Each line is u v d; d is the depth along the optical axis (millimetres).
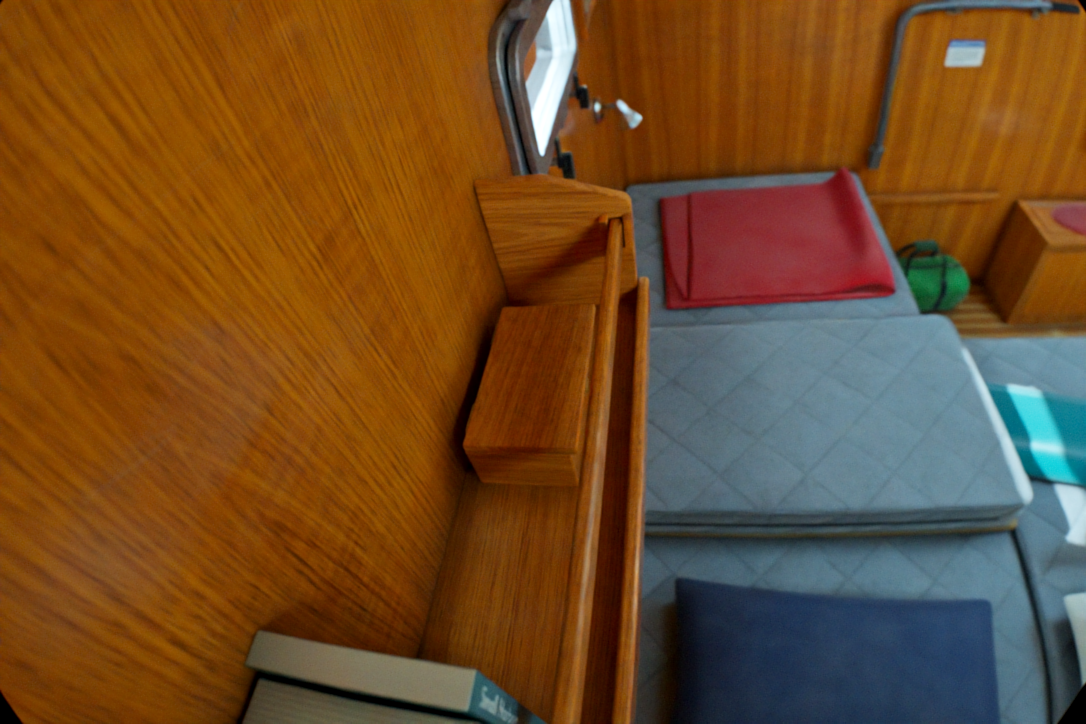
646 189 2087
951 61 1591
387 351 367
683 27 1688
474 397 525
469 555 444
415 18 409
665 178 2103
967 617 829
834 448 1076
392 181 377
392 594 366
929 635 808
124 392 183
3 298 142
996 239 2032
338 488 310
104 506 173
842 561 1037
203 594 213
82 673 156
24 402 148
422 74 423
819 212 1754
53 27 149
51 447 156
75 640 156
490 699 229
